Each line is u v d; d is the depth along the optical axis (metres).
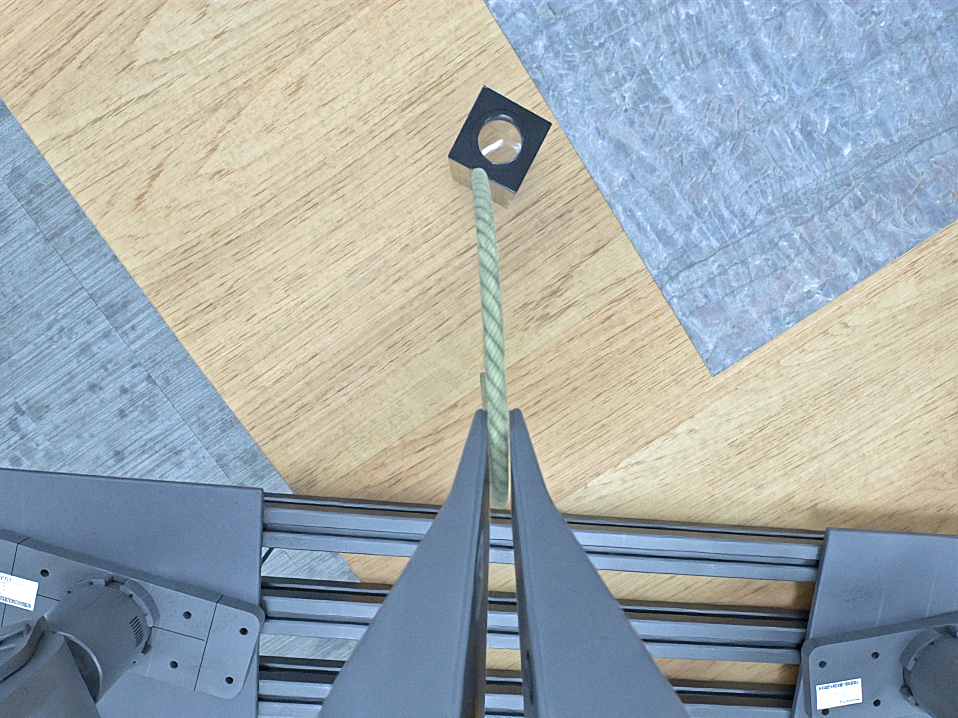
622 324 0.414
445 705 0.082
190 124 0.385
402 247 0.401
